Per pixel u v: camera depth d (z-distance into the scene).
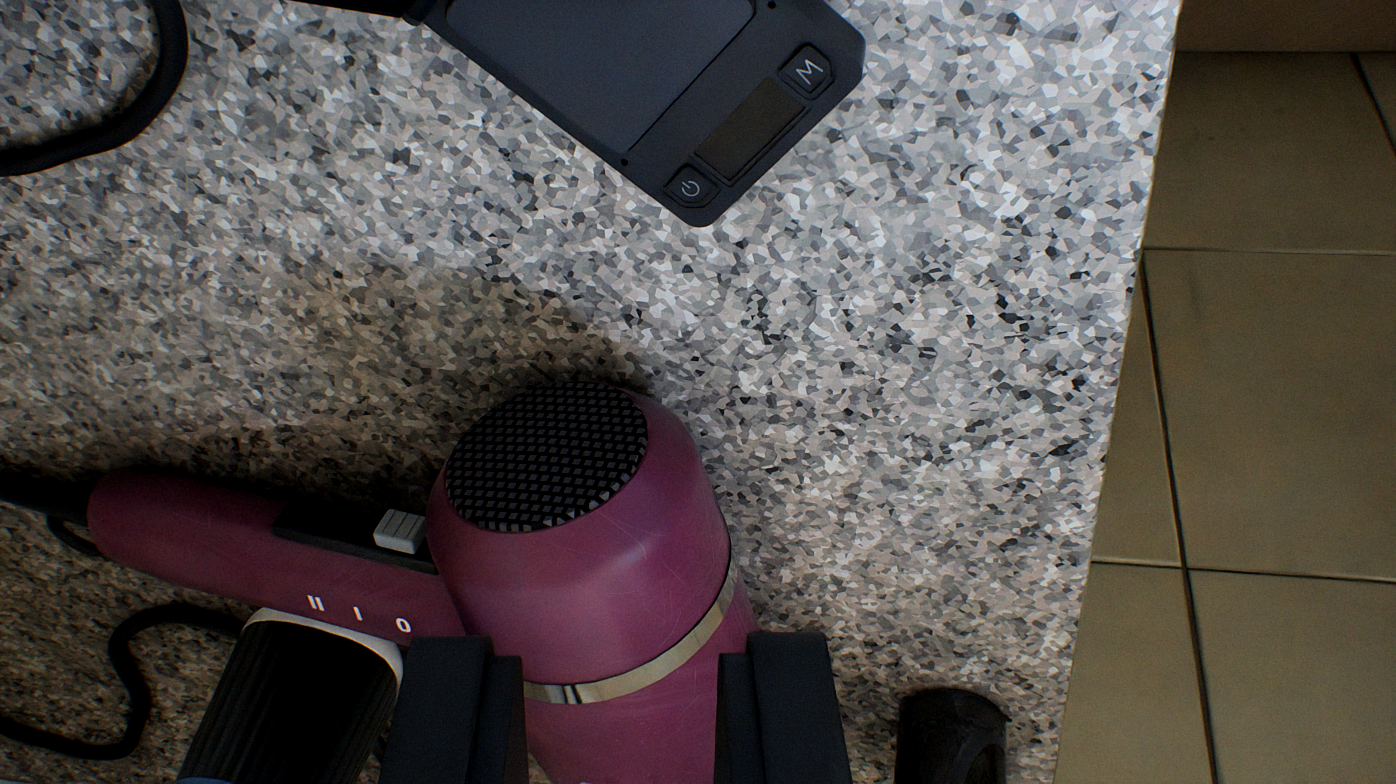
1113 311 0.318
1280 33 1.117
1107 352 0.326
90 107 0.330
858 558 0.394
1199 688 0.649
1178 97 1.083
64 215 0.356
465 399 0.377
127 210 0.351
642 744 0.346
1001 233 0.308
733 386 0.356
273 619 0.442
